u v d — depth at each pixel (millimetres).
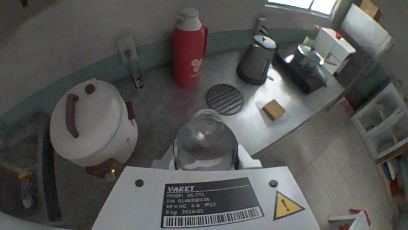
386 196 1014
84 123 308
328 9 965
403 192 749
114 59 600
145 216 66
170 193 83
